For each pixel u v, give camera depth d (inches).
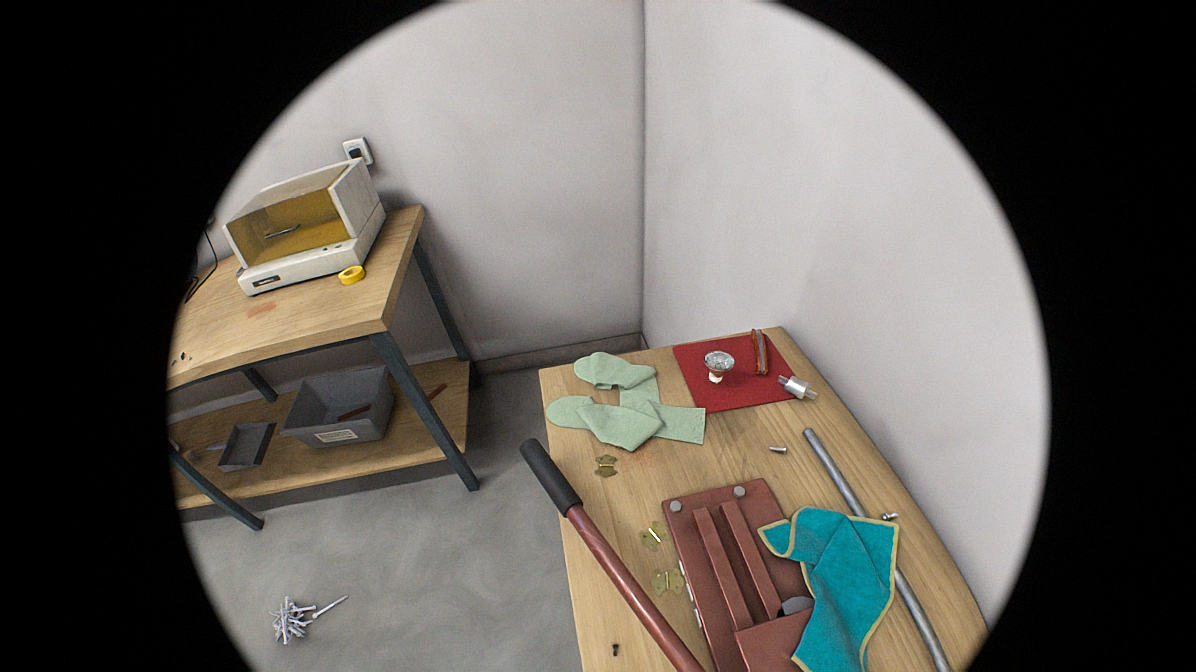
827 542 18.43
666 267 55.92
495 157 50.64
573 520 17.78
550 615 49.27
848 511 19.78
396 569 53.86
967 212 13.59
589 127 50.28
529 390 76.11
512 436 68.85
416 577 53.05
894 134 15.98
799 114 22.15
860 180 19.14
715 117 32.40
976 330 14.72
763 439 23.14
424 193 51.91
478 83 43.39
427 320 67.44
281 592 51.35
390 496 61.92
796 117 22.51
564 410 25.34
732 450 22.75
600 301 72.43
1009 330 13.06
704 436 23.51
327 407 65.57
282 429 54.51
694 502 20.08
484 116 46.47
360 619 49.16
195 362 32.28
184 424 65.90
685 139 39.69
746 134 28.54
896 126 15.67
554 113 48.05
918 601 15.97
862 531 18.60
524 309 70.22
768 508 19.62
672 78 38.65
